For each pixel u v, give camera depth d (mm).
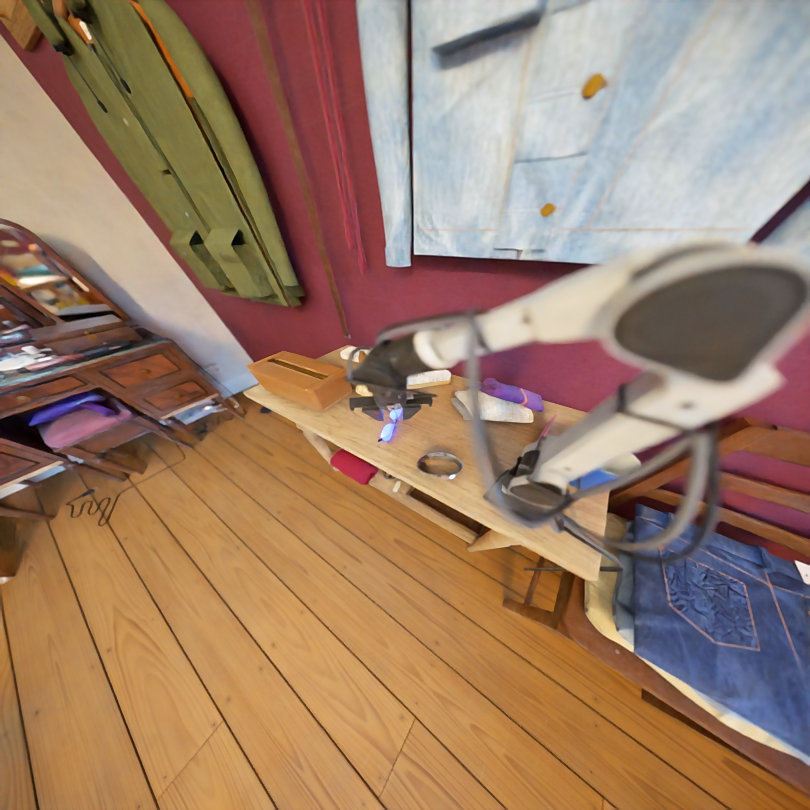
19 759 586
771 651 341
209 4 400
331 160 479
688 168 242
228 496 1132
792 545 470
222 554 936
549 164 284
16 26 626
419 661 701
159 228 1050
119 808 534
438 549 935
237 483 1187
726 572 417
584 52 223
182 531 1008
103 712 639
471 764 568
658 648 347
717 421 461
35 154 820
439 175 351
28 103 772
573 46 224
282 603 813
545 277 435
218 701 650
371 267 618
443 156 333
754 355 104
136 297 1171
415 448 501
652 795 534
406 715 626
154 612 801
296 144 435
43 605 821
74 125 830
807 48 181
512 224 344
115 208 998
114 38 436
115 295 1116
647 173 258
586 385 547
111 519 1055
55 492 1167
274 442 1400
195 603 818
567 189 292
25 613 806
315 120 443
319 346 1077
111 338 958
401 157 366
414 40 275
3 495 1151
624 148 254
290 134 427
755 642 347
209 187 594
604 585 493
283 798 539
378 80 313
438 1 235
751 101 205
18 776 567
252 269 710
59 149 847
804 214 233
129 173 735
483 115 287
